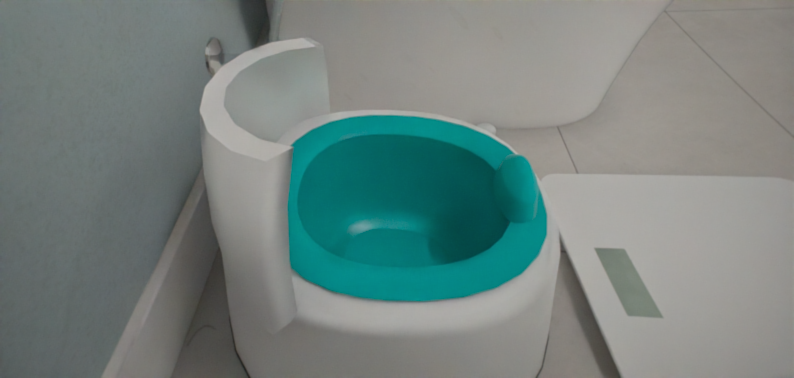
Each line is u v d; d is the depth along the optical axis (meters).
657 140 0.712
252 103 0.425
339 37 0.620
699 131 0.727
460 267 0.375
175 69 0.463
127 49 0.381
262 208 0.295
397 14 0.583
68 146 0.318
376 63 0.648
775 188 0.613
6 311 0.281
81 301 0.342
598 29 0.599
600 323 0.478
